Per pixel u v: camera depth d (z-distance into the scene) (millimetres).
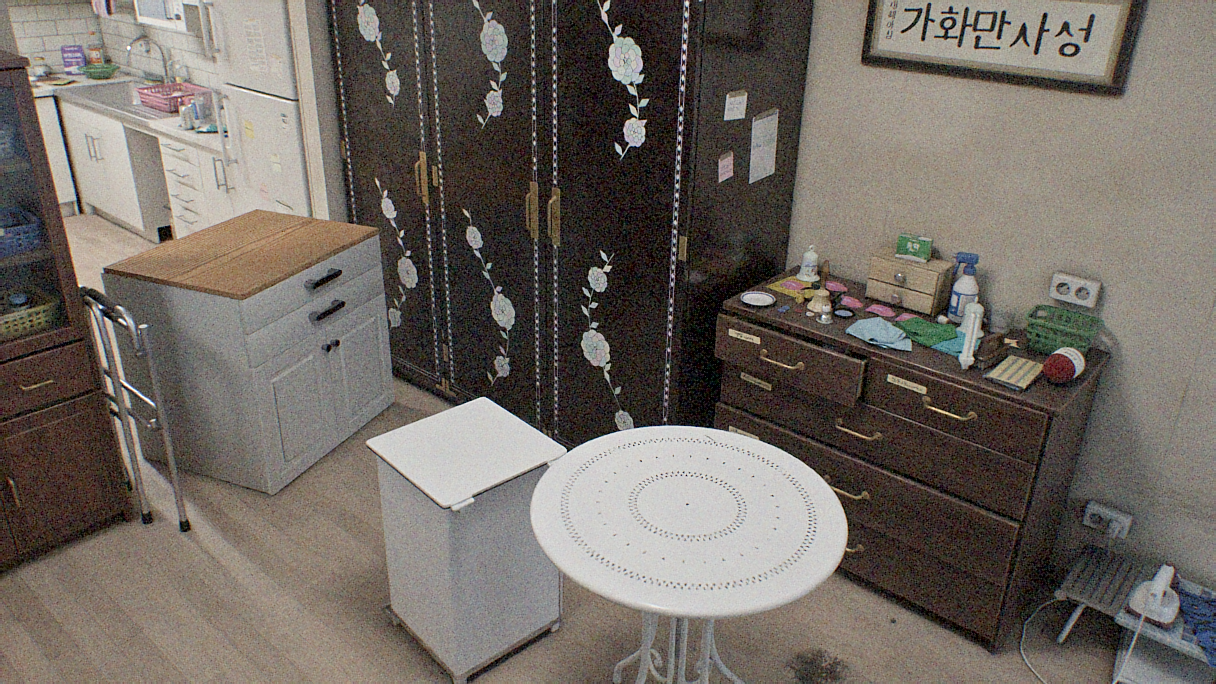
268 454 3240
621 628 2725
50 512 2917
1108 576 2665
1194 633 2446
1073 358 2410
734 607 1740
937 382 2490
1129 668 2569
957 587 2644
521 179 3151
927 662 2623
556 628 2709
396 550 2568
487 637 2512
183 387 3270
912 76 2768
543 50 2903
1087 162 2518
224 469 3358
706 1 2481
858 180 2987
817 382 2686
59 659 2577
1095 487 2775
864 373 2652
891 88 2822
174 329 3171
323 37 3647
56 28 6289
